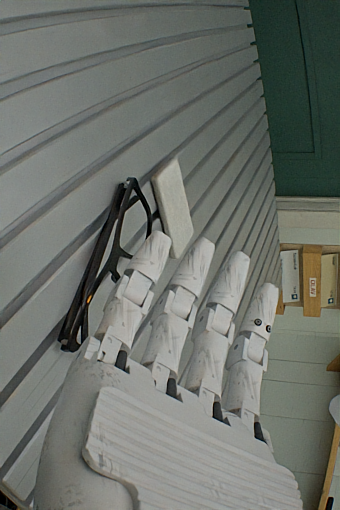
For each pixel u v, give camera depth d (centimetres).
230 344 17.3
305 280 134.0
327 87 108.0
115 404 9.9
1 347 21.8
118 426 9.3
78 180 29.2
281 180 130.8
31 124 23.1
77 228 28.0
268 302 19.3
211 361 16.0
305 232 130.8
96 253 29.5
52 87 24.4
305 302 139.0
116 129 31.7
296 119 117.4
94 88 28.6
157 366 14.3
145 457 8.9
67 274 27.2
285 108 116.8
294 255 135.4
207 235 51.6
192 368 15.9
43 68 23.4
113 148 31.7
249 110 71.9
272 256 92.5
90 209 29.3
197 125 47.2
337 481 100.4
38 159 24.0
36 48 22.5
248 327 18.5
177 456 9.5
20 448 23.3
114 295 15.5
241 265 19.7
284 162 126.9
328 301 139.1
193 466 9.5
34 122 23.3
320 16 96.4
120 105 32.1
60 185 26.1
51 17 24.9
